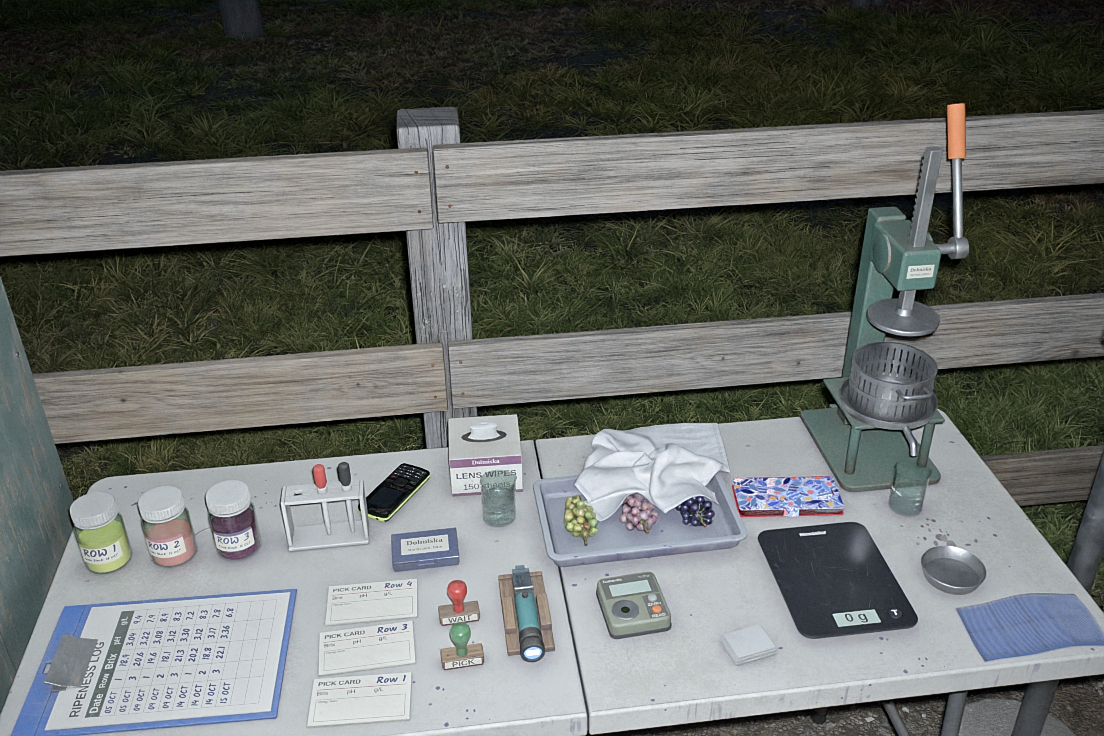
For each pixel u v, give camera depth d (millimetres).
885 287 1691
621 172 1797
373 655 1407
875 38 6724
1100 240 4182
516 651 1403
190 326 3591
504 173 1770
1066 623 1446
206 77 6134
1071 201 4525
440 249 1855
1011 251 4052
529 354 1963
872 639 1426
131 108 5445
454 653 1388
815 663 1391
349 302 3790
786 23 7089
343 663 1396
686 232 4177
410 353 1927
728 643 1406
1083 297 2077
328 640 1431
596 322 3623
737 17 7055
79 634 1443
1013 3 7534
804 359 2054
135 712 1326
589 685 1363
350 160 1722
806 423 1842
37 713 1329
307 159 1712
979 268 3995
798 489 1680
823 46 6630
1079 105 5612
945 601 1486
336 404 1963
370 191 1755
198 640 1428
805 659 1397
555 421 3139
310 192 1741
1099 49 6307
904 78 5838
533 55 6489
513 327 3603
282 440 3044
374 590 1511
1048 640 1420
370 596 1501
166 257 3959
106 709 1330
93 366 3357
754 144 1803
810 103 5485
